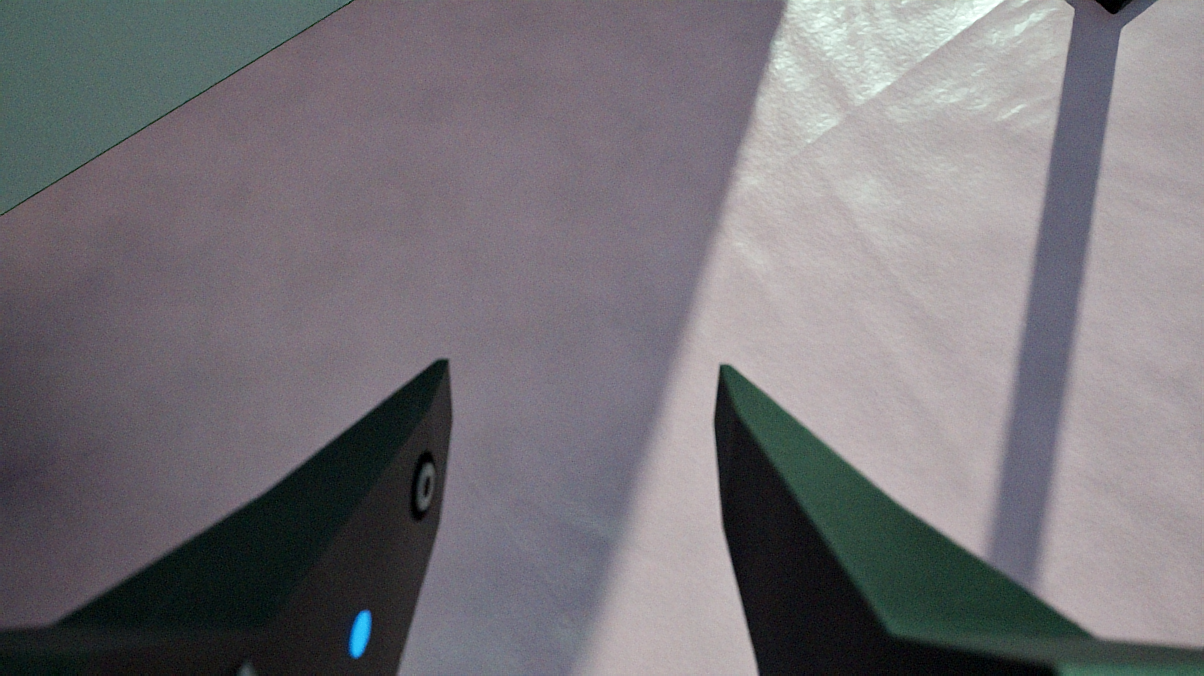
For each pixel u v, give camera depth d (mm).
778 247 476
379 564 97
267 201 490
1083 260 471
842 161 493
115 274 476
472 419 446
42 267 478
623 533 427
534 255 476
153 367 458
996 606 76
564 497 433
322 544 82
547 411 447
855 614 79
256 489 436
